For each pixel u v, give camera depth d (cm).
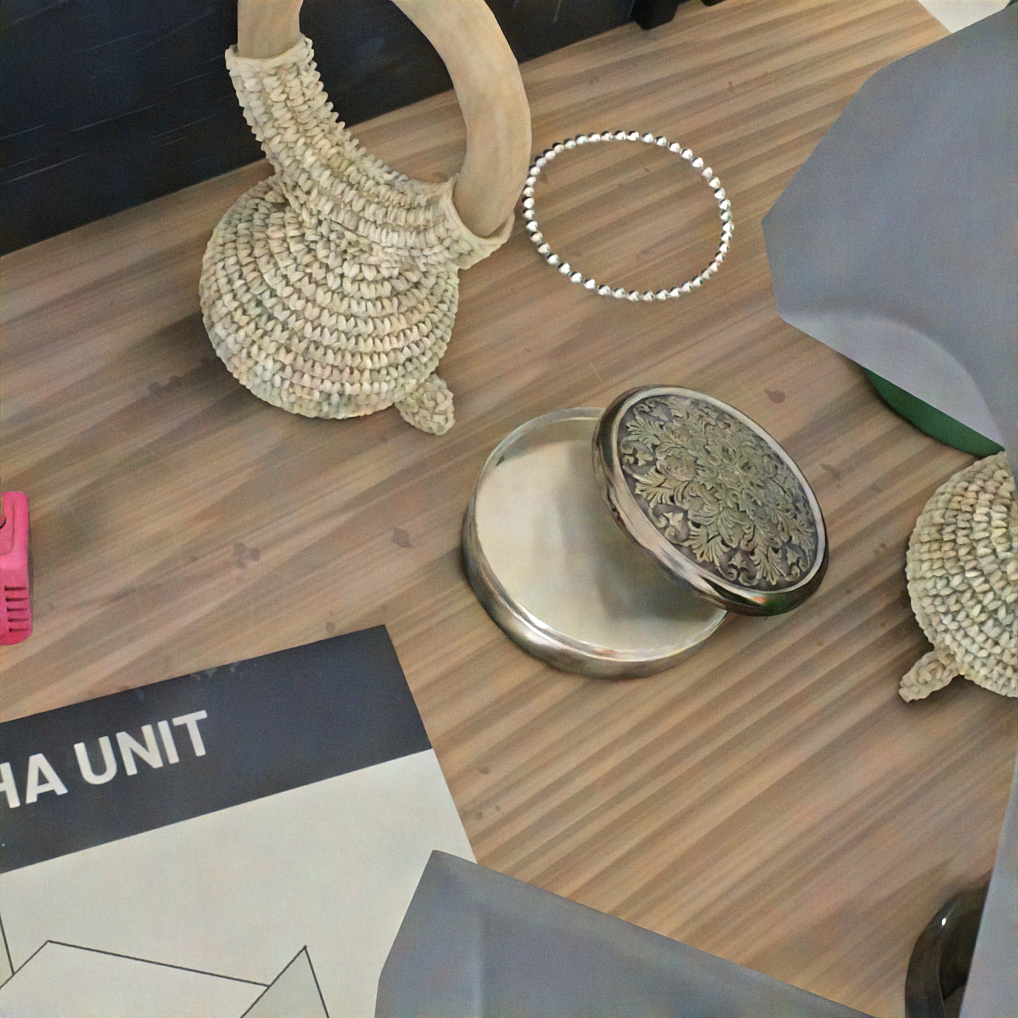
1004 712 36.8
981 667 34.8
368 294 33.1
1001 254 7.8
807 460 39.4
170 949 29.7
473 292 39.9
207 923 30.1
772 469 37.4
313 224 33.1
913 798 35.1
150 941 29.7
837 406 40.6
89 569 33.6
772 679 35.9
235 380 36.9
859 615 37.4
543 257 41.0
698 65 46.2
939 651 35.3
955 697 36.8
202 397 36.4
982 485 34.9
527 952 10.6
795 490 37.7
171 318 37.4
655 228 42.4
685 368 40.1
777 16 48.2
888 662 36.8
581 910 13.4
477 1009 9.7
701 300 41.4
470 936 10.6
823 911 33.2
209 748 31.9
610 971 10.9
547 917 11.7
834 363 41.3
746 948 32.4
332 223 32.6
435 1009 10.6
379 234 32.1
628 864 32.8
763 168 44.5
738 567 34.9
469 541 35.0
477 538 34.5
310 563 34.8
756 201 43.8
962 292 8.0
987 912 5.9
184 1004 29.2
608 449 35.3
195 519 34.8
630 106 44.7
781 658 36.3
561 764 33.7
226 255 33.7
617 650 33.7
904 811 34.9
